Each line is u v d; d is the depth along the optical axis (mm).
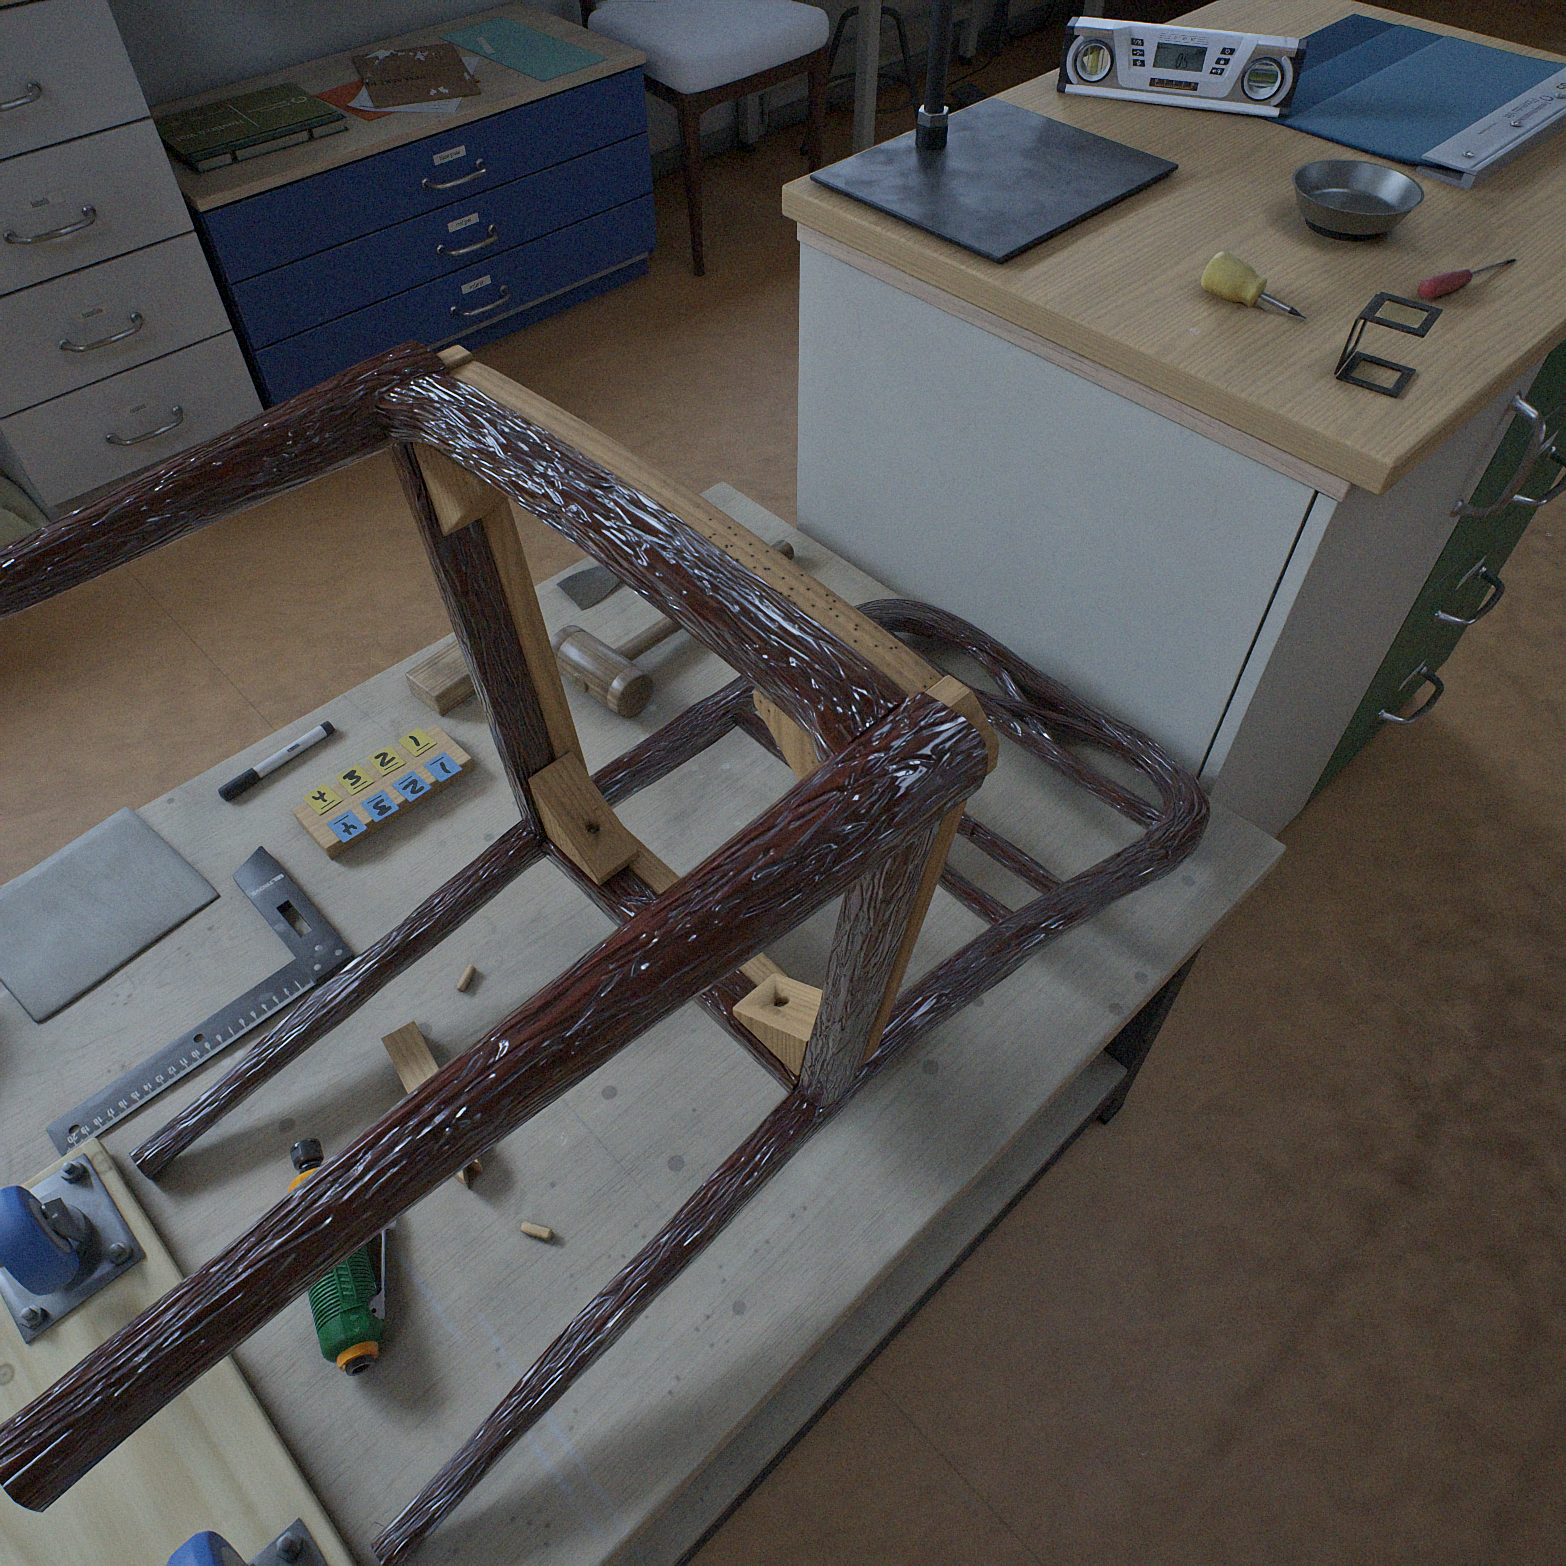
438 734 1139
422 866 1060
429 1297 820
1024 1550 1186
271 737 1162
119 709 1946
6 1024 959
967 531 1247
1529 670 1993
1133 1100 1496
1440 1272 1358
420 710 1185
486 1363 793
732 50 2580
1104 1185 1426
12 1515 719
